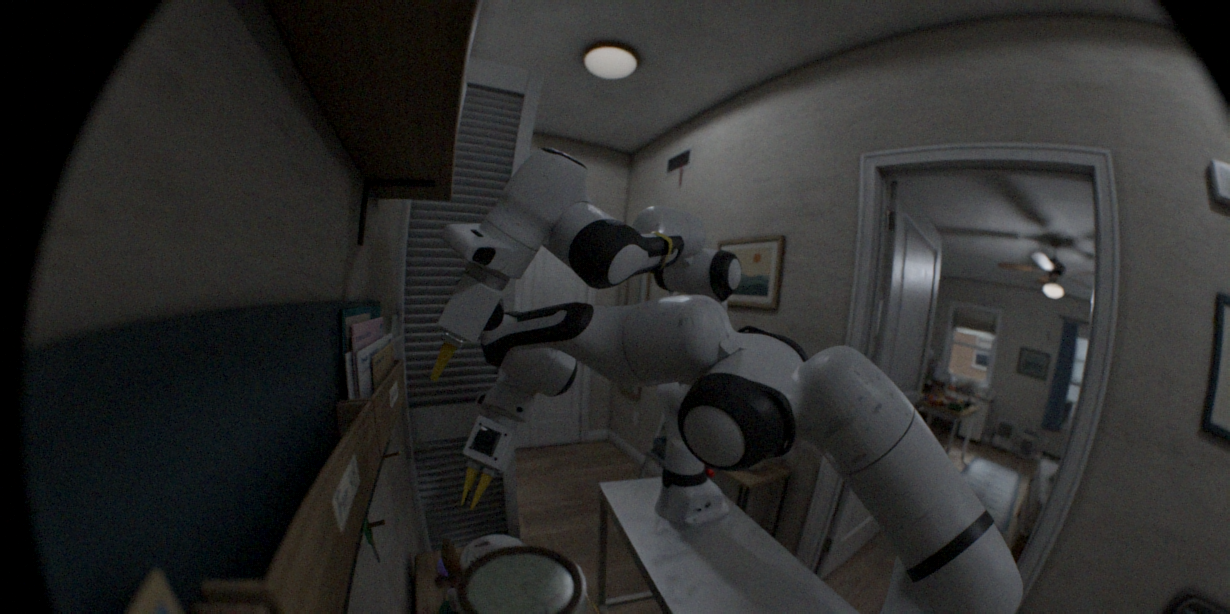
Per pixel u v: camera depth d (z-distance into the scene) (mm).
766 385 338
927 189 2317
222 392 91
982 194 1972
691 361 400
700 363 402
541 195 387
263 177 106
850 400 309
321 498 144
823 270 1486
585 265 445
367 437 265
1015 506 2540
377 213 421
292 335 172
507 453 645
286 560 92
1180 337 298
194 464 67
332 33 78
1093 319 597
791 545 1744
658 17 1092
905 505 302
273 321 142
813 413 333
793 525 1733
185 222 52
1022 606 765
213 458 81
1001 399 4516
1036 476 1999
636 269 512
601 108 2035
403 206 637
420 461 992
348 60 108
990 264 3604
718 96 1781
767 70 1420
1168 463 352
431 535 1060
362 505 223
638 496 1105
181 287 60
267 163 105
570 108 2024
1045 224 1856
